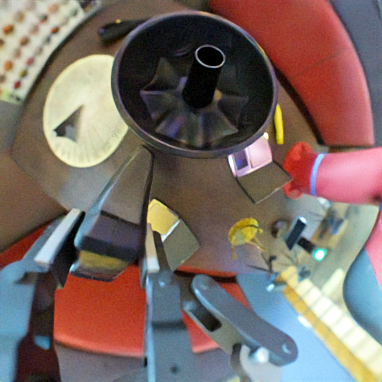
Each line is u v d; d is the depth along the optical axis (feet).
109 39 0.375
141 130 0.361
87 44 0.316
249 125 0.657
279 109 0.847
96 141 0.499
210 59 0.405
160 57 0.497
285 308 2.084
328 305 1.768
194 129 0.695
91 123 0.466
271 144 0.947
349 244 2.628
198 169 0.776
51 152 0.373
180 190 0.757
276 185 0.764
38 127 0.290
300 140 1.082
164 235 0.737
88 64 0.360
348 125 1.481
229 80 0.720
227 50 0.555
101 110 0.477
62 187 0.437
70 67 0.305
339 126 1.673
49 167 0.376
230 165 0.828
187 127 0.698
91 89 0.418
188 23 0.354
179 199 0.764
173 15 0.282
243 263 1.118
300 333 1.155
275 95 0.524
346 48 0.618
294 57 1.215
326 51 0.823
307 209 1.379
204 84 0.440
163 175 0.705
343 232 3.086
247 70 0.620
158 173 0.692
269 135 0.926
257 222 1.045
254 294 2.456
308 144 1.097
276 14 0.754
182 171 0.743
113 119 0.520
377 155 0.351
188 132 0.703
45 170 0.360
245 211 0.967
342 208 3.632
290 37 0.963
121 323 0.462
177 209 0.769
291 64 1.360
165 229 0.729
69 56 0.281
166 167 0.704
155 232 0.209
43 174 0.353
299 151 1.050
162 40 0.394
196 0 0.807
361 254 0.258
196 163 0.765
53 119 0.335
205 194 0.821
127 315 0.583
